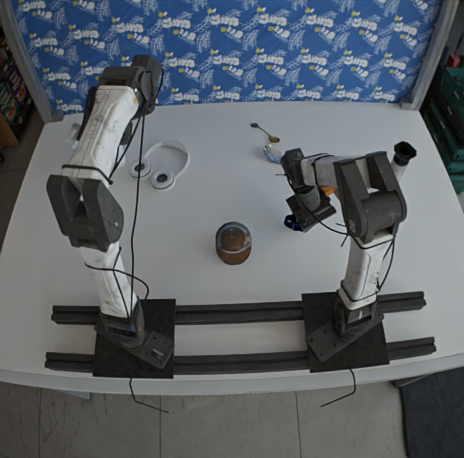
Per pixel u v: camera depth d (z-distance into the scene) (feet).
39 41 3.389
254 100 4.388
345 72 4.047
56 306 2.889
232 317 2.867
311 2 3.291
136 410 4.859
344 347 2.711
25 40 3.335
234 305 2.920
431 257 3.280
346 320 2.436
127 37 3.529
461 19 5.962
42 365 2.739
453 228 3.449
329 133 4.118
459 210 3.566
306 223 3.078
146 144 4.030
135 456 4.498
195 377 2.741
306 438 4.666
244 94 4.303
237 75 4.061
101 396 4.942
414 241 3.373
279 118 4.243
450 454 4.326
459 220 3.500
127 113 1.932
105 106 1.823
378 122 4.238
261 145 4.009
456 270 3.202
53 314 2.851
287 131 4.127
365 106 4.390
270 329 2.948
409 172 3.827
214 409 4.897
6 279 3.148
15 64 7.186
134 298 2.388
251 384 2.724
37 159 3.951
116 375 2.591
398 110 4.373
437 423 4.633
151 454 4.527
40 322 2.941
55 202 1.692
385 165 1.877
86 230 1.795
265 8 3.351
